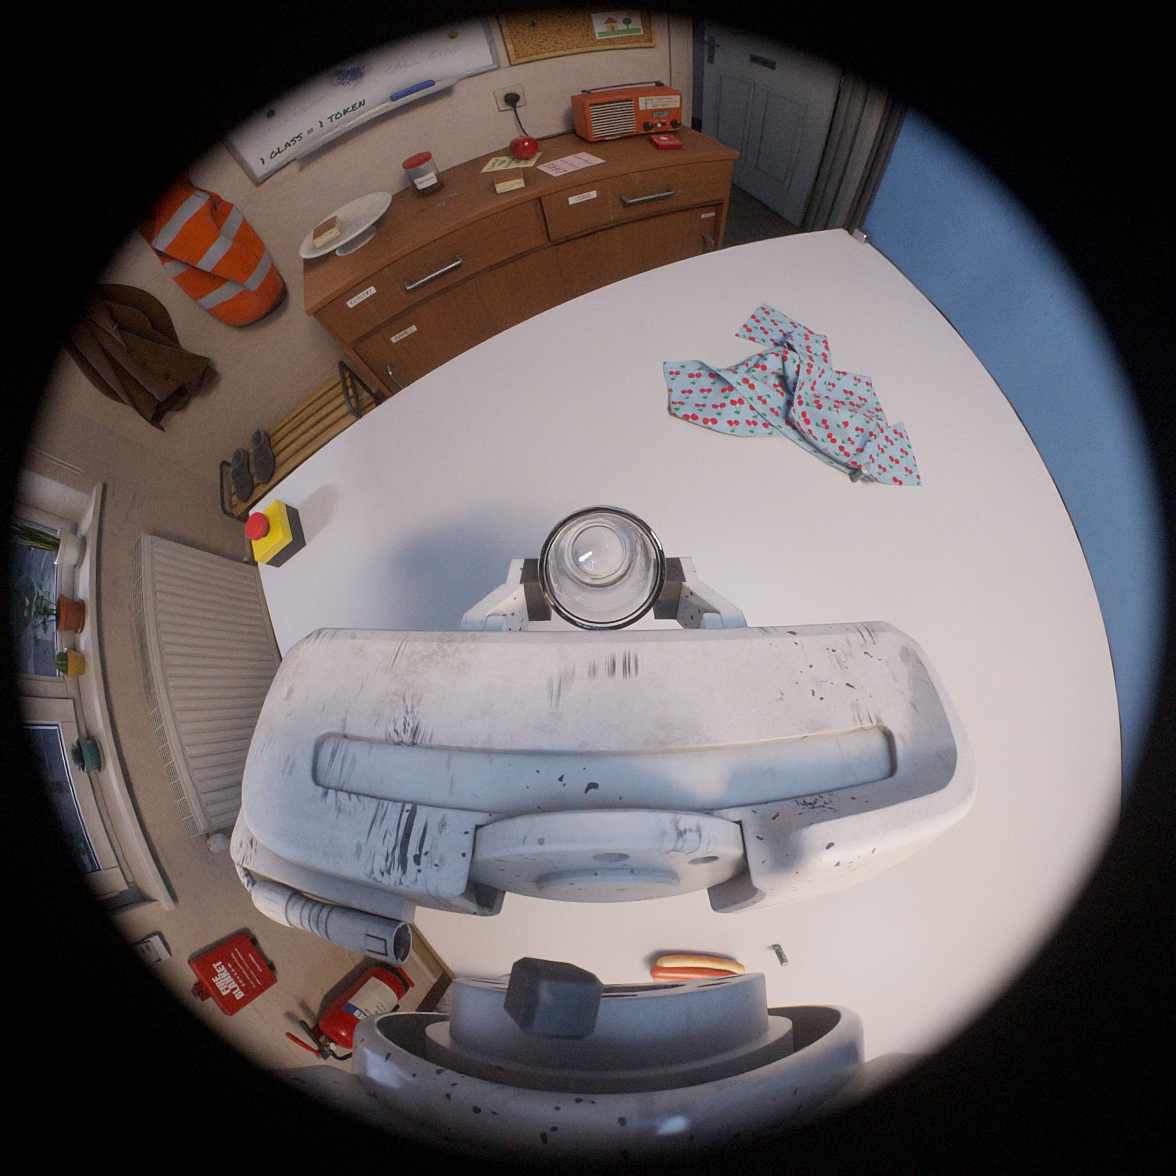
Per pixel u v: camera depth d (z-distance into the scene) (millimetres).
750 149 1341
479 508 521
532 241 844
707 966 373
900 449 474
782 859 63
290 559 544
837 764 84
